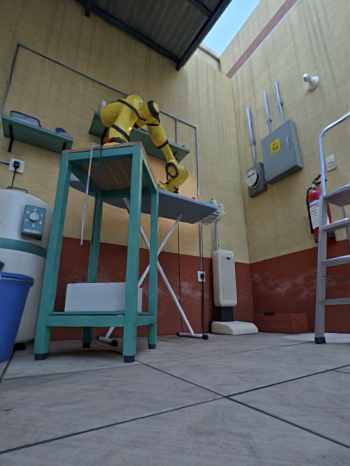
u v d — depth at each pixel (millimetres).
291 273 2184
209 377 603
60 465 251
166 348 1148
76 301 948
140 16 2342
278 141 2388
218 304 2090
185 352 1015
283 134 2346
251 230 2685
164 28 2432
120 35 2448
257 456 262
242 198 2858
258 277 2508
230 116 3148
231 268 2194
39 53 1903
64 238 1680
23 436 309
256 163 2756
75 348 1156
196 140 2653
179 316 2018
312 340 1371
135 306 851
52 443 295
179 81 2769
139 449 280
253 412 380
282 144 2341
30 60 1864
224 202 2670
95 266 1284
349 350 992
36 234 1137
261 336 1691
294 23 2544
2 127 1638
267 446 282
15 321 851
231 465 247
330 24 2180
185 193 2393
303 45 2406
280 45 2674
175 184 1813
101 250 1802
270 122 2652
